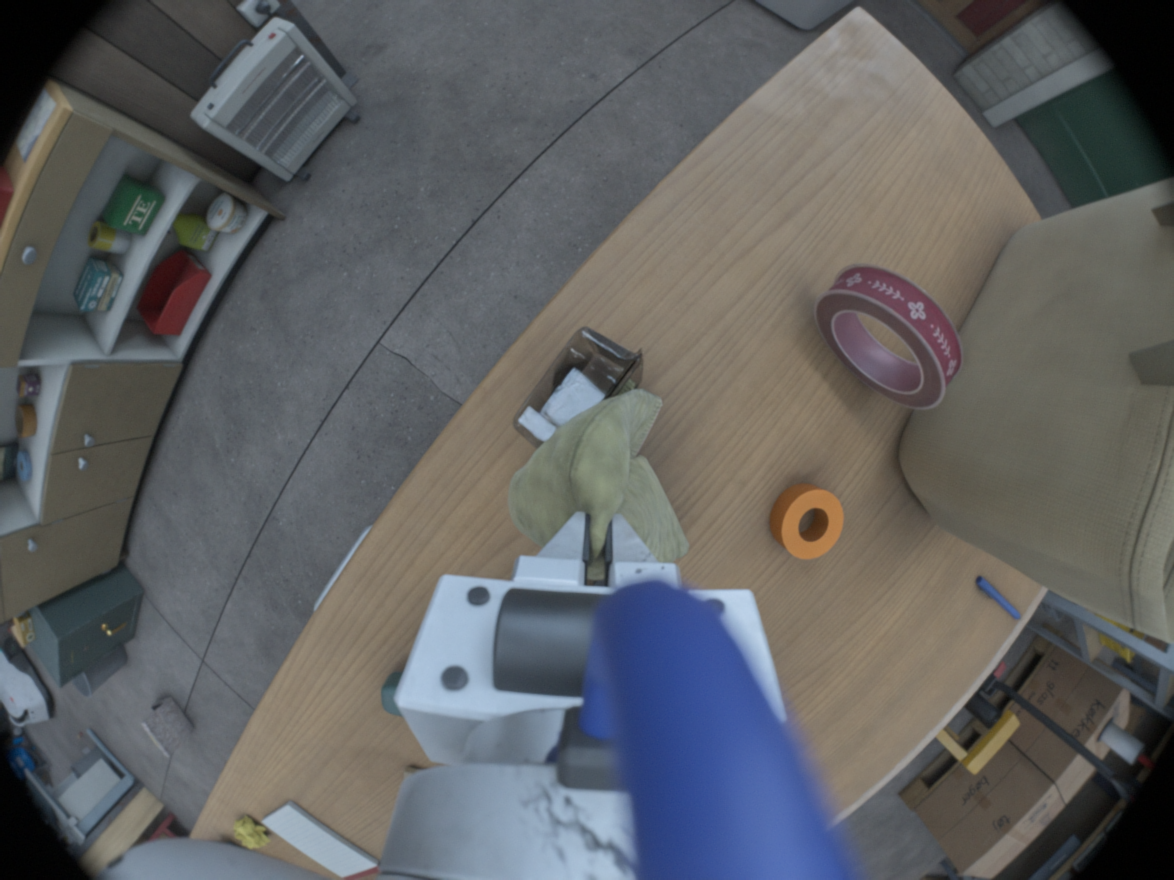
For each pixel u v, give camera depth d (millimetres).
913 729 356
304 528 1252
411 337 1181
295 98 858
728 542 316
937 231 284
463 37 1039
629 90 1086
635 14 1036
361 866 364
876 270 216
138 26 332
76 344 662
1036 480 161
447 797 53
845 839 1561
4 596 535
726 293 291
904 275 290
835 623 329
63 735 1495
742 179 279
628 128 1106
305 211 1113
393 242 1141
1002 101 924
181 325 1027
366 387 1197
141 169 647
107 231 620
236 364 1173
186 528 1246
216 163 898
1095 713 847
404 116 1080
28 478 637
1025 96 805
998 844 858
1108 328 137
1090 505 122
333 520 1249
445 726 84
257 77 663
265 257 1129
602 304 291
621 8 1031
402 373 1194
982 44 892
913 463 276
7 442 589
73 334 664
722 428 304
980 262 287
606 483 157
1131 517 97
